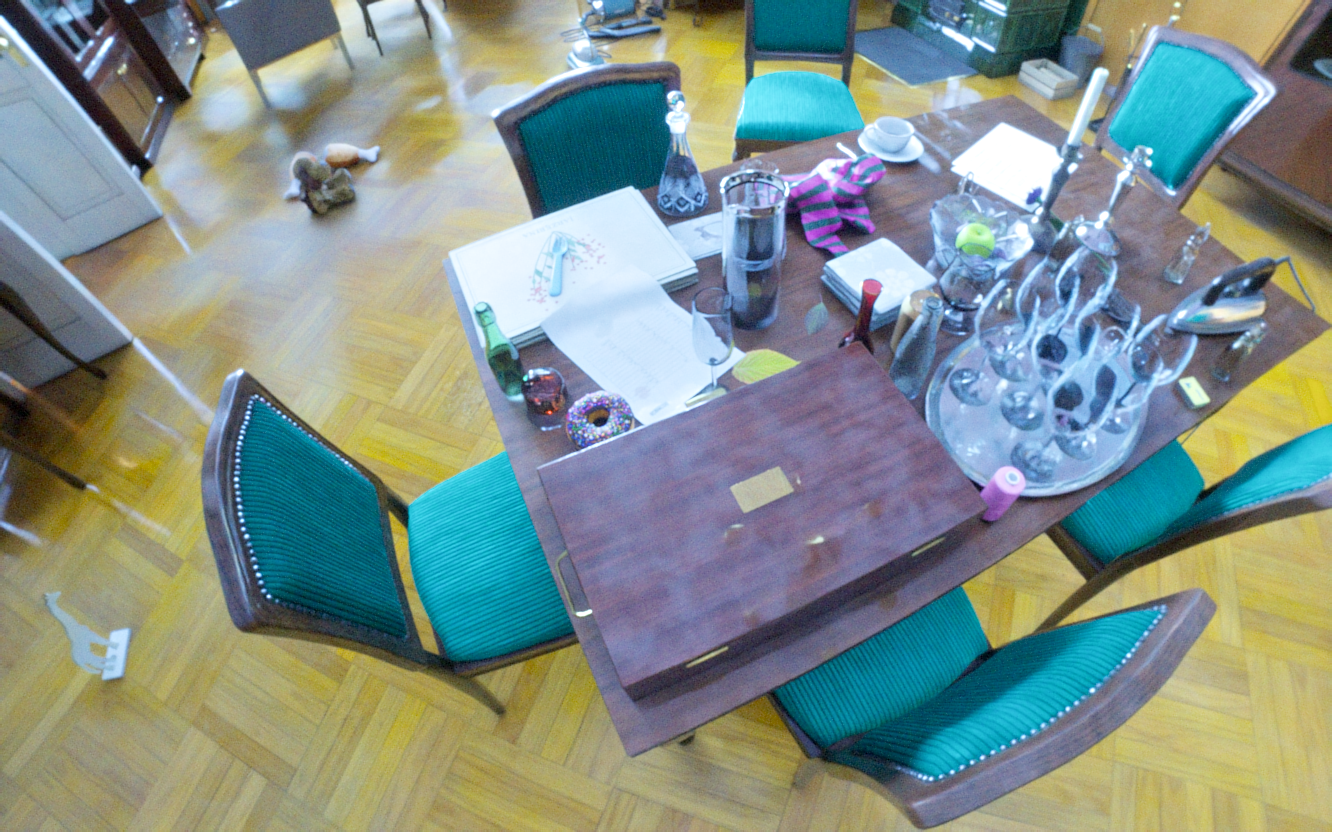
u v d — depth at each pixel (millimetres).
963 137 1383
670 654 663
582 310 1065
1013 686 644
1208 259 1108
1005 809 1203
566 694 1452
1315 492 629
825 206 1134
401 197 2713
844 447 796
